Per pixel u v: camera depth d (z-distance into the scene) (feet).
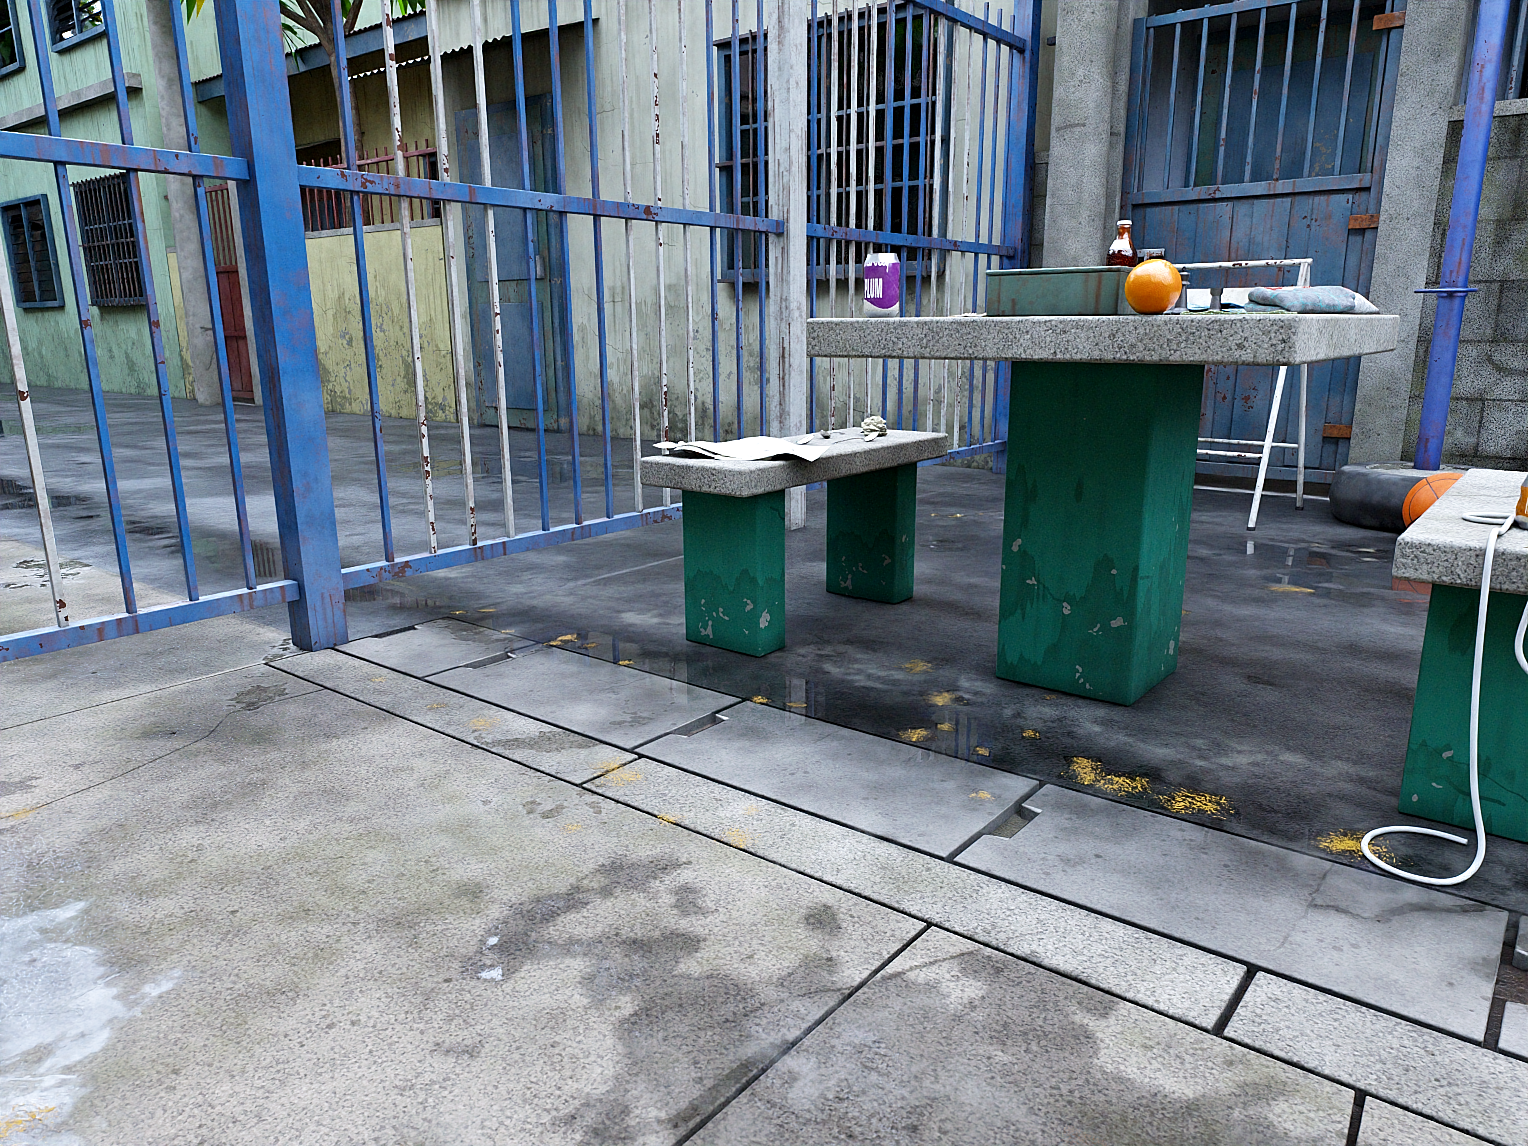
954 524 12.442
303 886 4.507
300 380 7.356
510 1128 3.144
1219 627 8.213
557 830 4.991
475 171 23.014
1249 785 5.426
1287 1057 3.429
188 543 7.044
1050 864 4.650
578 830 4.990
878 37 16.682
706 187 19.426
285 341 7.233
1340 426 13.802
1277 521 12.500
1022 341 5.514
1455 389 12.858
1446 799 4.961
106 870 4.650
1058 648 6.730
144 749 5.977
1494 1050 3.558
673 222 10.106
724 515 7.459
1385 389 13.301
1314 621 8.359
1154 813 5.125
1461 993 3.744
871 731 6.172
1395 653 7.548
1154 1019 3.615
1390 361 13.208
